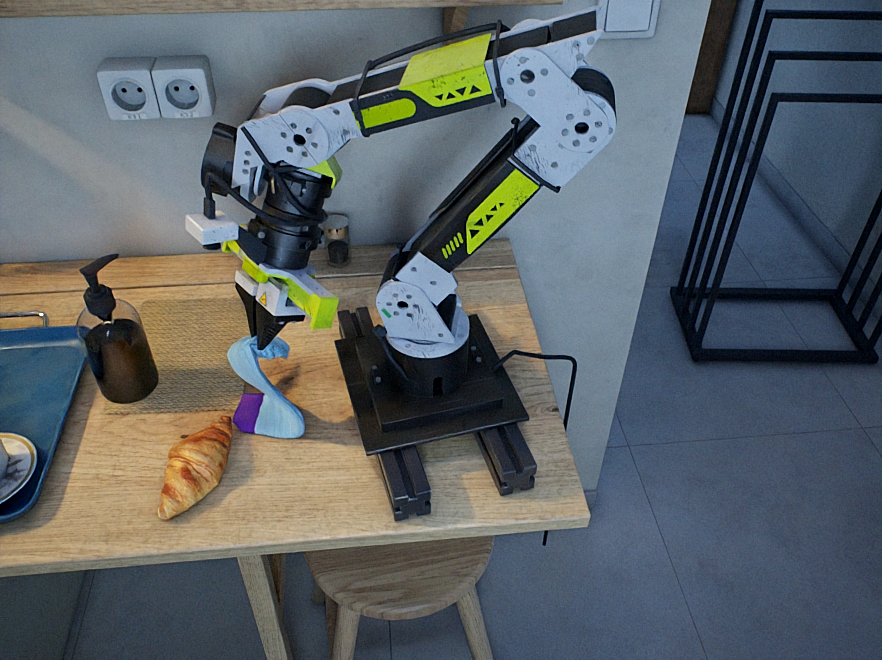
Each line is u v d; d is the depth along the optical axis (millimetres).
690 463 1819
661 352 2109
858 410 1956
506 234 1199
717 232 1925
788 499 1745
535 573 1596
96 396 935
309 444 883
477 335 958
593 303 1313
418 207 1149
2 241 1111
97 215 1100
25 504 812
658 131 1108
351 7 783
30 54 944
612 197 1174
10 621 1258
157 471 852
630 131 1103
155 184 1077
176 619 1510
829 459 1834
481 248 1178
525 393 949
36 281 1102
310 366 979
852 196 2316
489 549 1127
